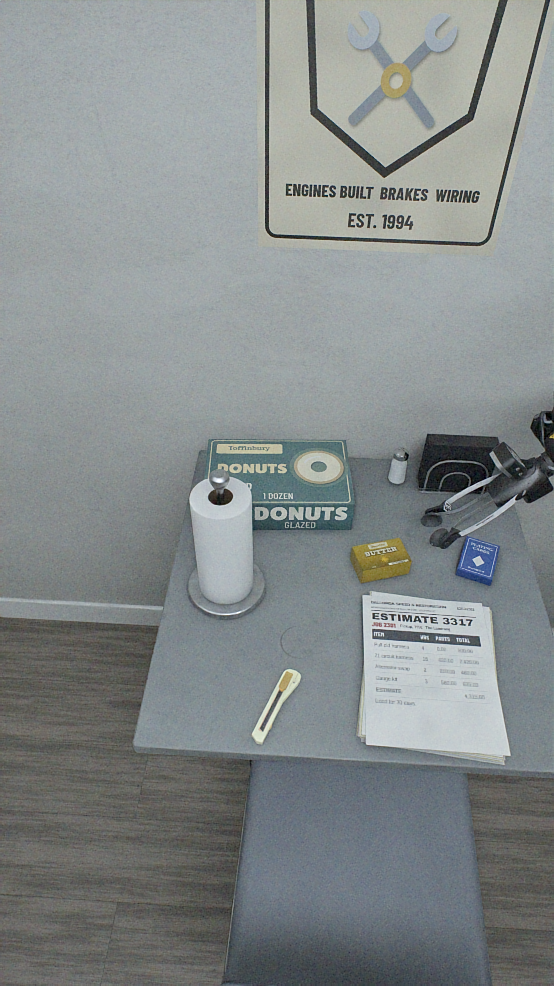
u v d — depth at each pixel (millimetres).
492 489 1124
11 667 1874
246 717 999
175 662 1067
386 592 1180
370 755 960
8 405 1423
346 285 1183
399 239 1116
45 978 1348
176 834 1556
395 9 892
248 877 1051
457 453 1305
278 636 1107
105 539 1727
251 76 959
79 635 1957
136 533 1703
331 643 1099
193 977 1354
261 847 1084
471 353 1269
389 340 1258
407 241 1118
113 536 1717
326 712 1008
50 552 1779
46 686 1832
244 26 917
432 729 975
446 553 1252
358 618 1137
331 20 905
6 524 1706
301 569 1216
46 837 1545
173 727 985
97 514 1659
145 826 1567
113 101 992
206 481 1042
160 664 1064
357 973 961
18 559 1809
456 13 891
